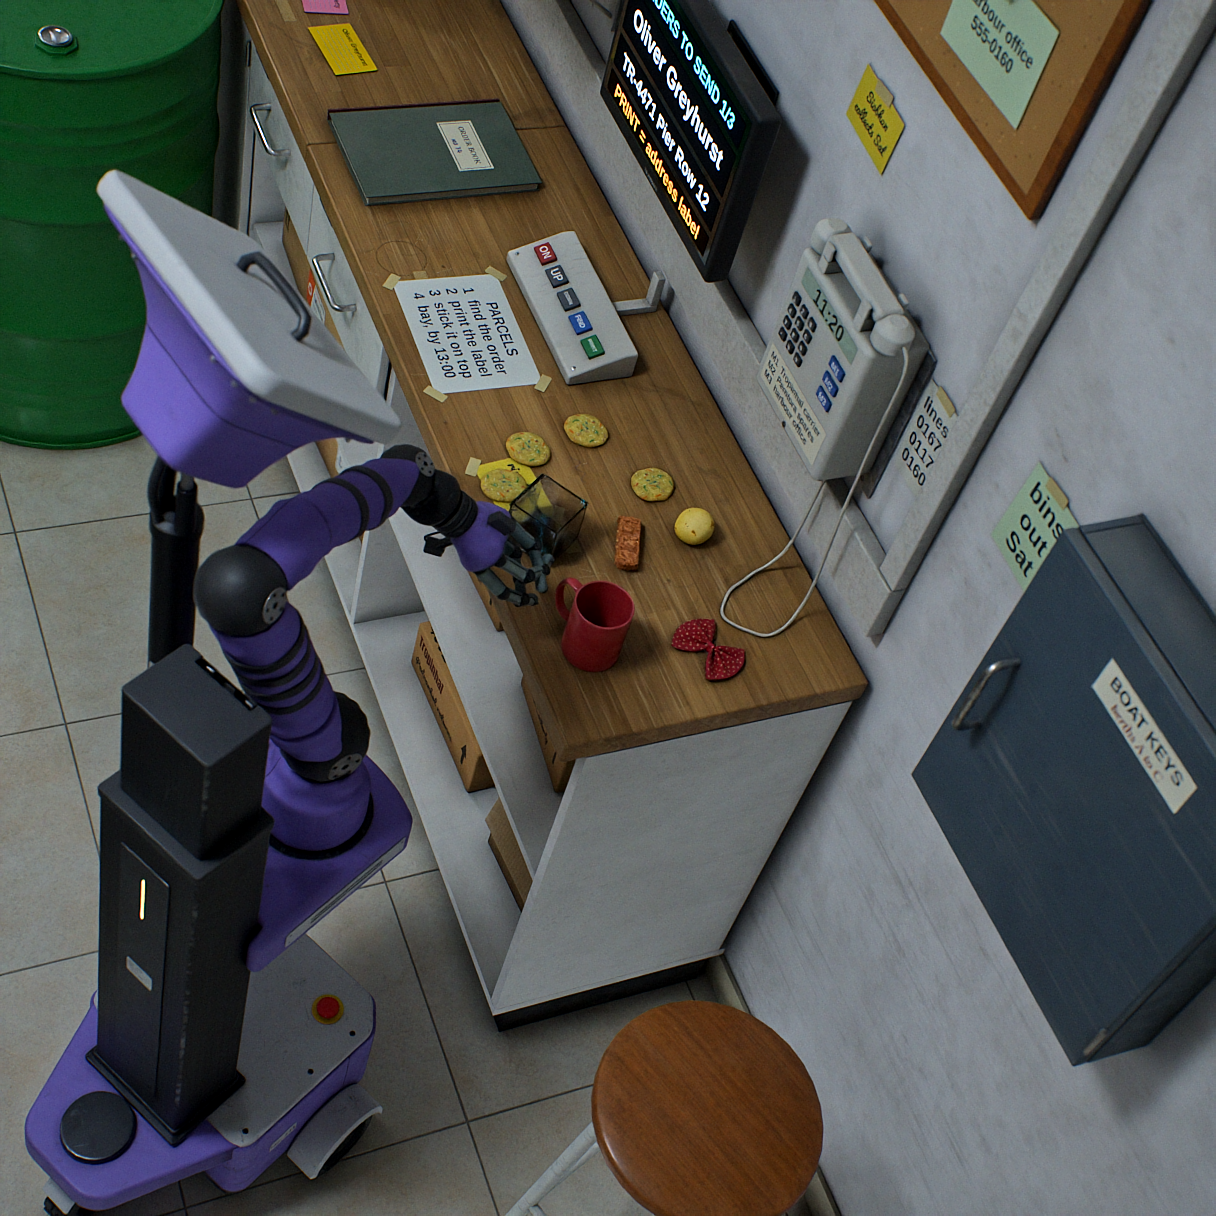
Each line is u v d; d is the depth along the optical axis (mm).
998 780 2154
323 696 2202
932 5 2177
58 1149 2612
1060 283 2035
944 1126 2618
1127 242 1960
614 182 3086
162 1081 2553
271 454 1928
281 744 2243
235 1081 2699
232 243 1935
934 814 2295
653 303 2932
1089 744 1986
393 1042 3069
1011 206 2127
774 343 2486
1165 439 1955
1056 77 1997
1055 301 2059
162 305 1829
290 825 2395
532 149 3137
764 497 2747
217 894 2175
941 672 2420
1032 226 2098
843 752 2695
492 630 2999
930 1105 2643
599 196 3097
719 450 2789
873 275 2303
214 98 3348
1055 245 2026
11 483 3619
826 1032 2899
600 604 2490
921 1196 2714
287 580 2034
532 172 3067
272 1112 2698
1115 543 1966
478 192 3029
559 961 2949
